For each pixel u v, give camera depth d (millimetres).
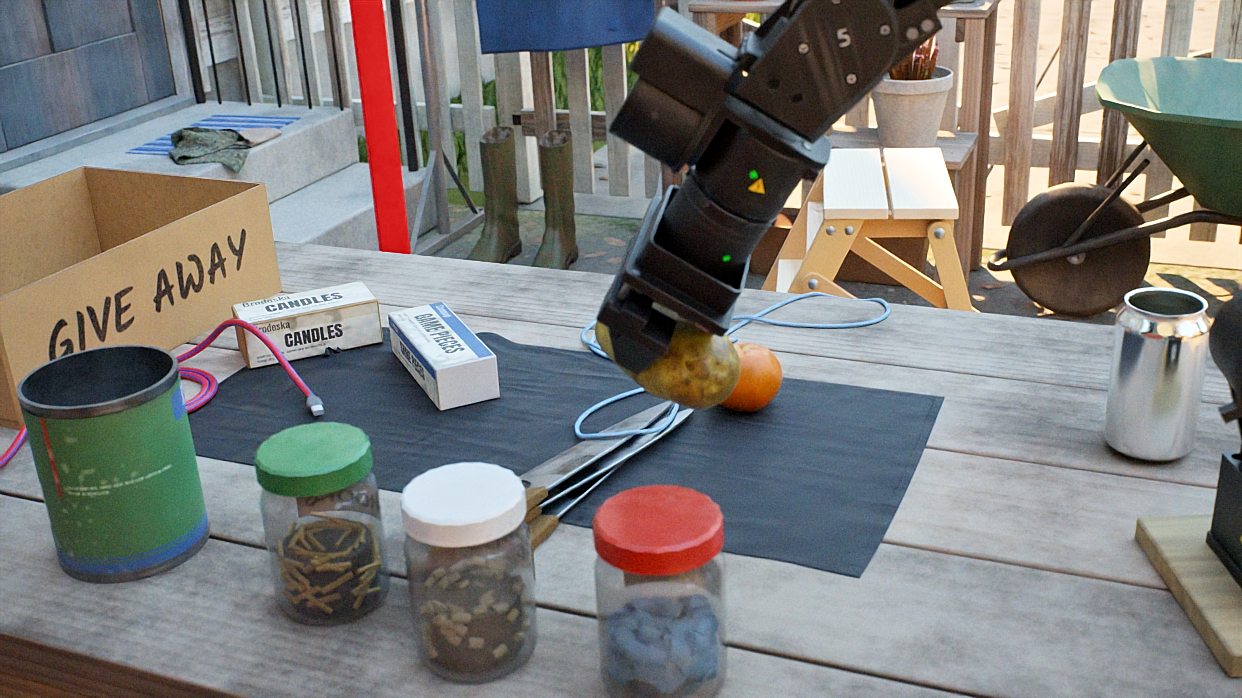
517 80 4268
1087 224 3148
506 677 803
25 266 1443
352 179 4141
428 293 1414
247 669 822
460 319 1342
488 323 1328
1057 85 3567
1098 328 1244
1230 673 767
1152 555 877
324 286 1450
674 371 804
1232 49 3365
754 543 927
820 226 2215
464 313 1362
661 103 735
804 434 1074
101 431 875
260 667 823
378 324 1282
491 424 1118
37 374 928
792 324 1281
